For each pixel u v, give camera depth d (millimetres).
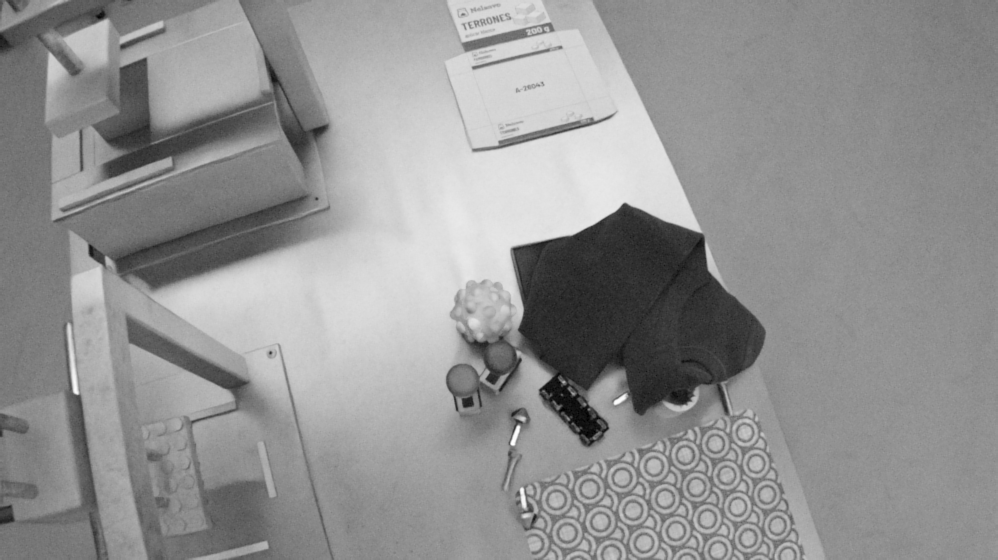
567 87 802
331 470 669
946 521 1415
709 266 733
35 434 369
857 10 1910
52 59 581
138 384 698
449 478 666
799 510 647
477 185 767
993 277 1616
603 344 681
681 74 1816
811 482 1463
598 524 648
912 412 1506
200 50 677
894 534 1413
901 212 1679
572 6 850
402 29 841
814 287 1614
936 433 1487
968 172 1722
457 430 681
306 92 716
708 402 686
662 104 1784
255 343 712
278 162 673
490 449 675
